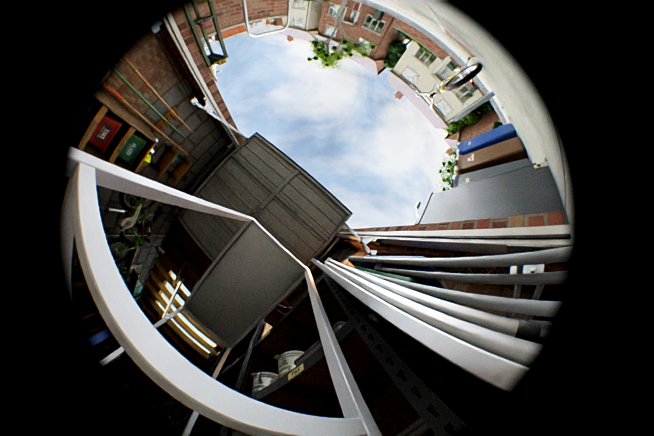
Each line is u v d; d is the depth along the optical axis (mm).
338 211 2068
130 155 426
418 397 63
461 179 1066
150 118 516
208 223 1726
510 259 80
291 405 252
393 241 797
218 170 1797
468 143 1160
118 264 716
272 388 238
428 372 224
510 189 228
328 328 239
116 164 329
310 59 6088
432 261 238
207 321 598
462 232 358
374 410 209
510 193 226
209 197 1751
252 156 1908
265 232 693
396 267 423
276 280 706
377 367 322
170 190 160
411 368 113
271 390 231
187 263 1778
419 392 69
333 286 542
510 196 224
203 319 594
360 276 326
